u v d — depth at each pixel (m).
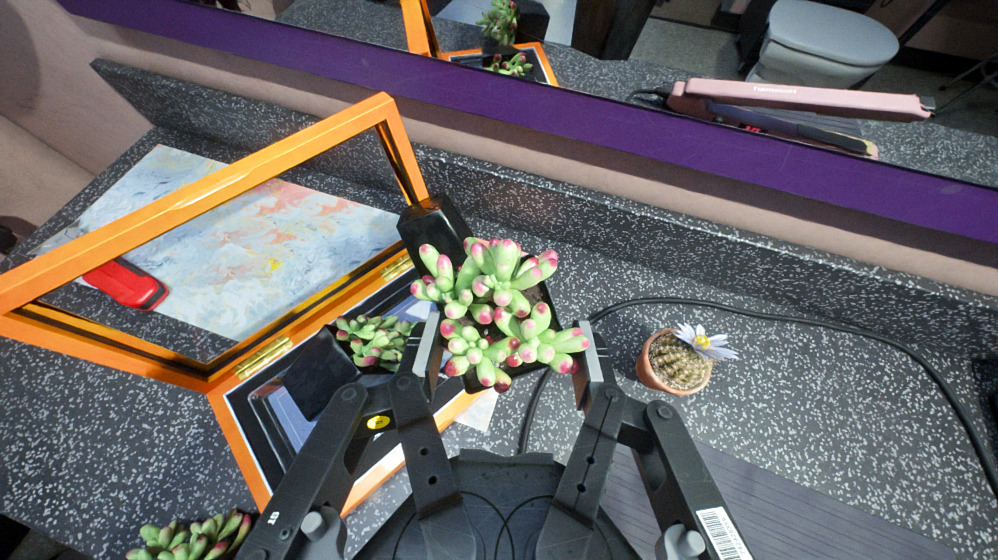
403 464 0.308
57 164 0.809
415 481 0.098
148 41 0.374
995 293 0.305
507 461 0.110
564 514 0.091
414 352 0.147
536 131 0.313
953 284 0.311
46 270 0.189
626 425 0.127
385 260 0.367
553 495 0.102
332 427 0.114
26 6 0.389
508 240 0.121
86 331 0.228
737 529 0.097
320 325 0.345
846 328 0.376
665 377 0.306
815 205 0.287
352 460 0.124
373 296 0.364
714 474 0.314
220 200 0.223
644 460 0.131
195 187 0.218
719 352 0.267
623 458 0.319
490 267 0.137
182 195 0.214
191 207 0.215
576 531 0.088
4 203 0.750
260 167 0.227
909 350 0.367
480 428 0.328
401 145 0.286
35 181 0.783
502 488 0.103
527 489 0.103
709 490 0.105
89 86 0.497
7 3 0.395
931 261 0.298
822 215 0.293
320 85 0.349
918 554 0.291
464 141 0.352
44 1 0.372
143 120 0.534
